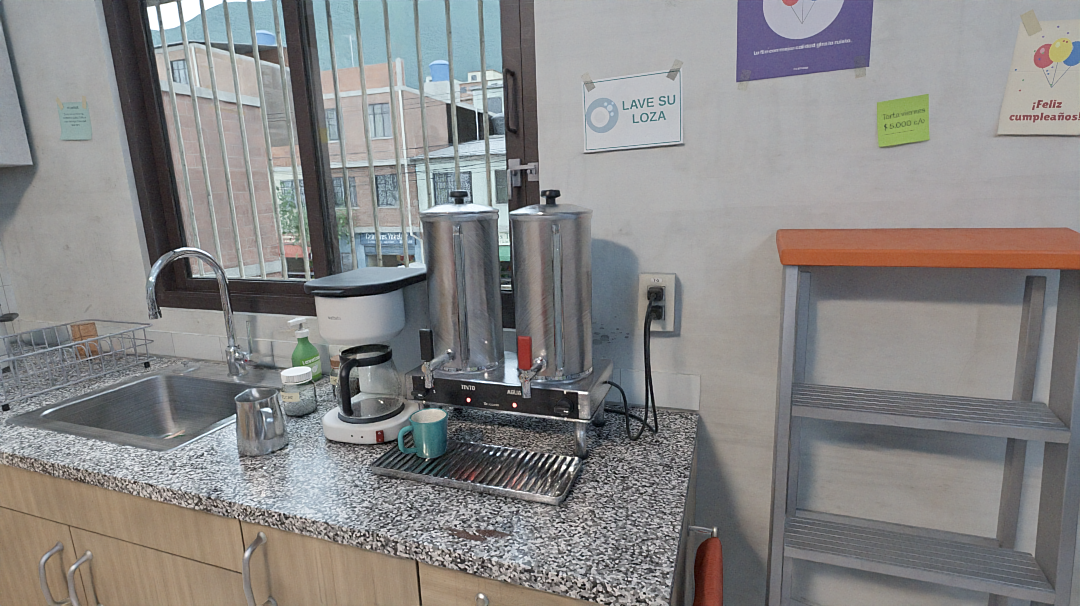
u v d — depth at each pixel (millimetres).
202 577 986
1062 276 834
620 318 1165
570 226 901
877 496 1063
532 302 932
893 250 841
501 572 699
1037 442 953
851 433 1055
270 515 828
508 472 912
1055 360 842
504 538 741
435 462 924
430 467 908
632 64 1049
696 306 1105
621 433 1049
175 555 1002
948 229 915
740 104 1000
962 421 838
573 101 1102
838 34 926
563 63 1093
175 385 1489
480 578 765
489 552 713
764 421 1107
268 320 1513
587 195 1133
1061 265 776
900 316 984
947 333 965
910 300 974
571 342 942
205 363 1588
